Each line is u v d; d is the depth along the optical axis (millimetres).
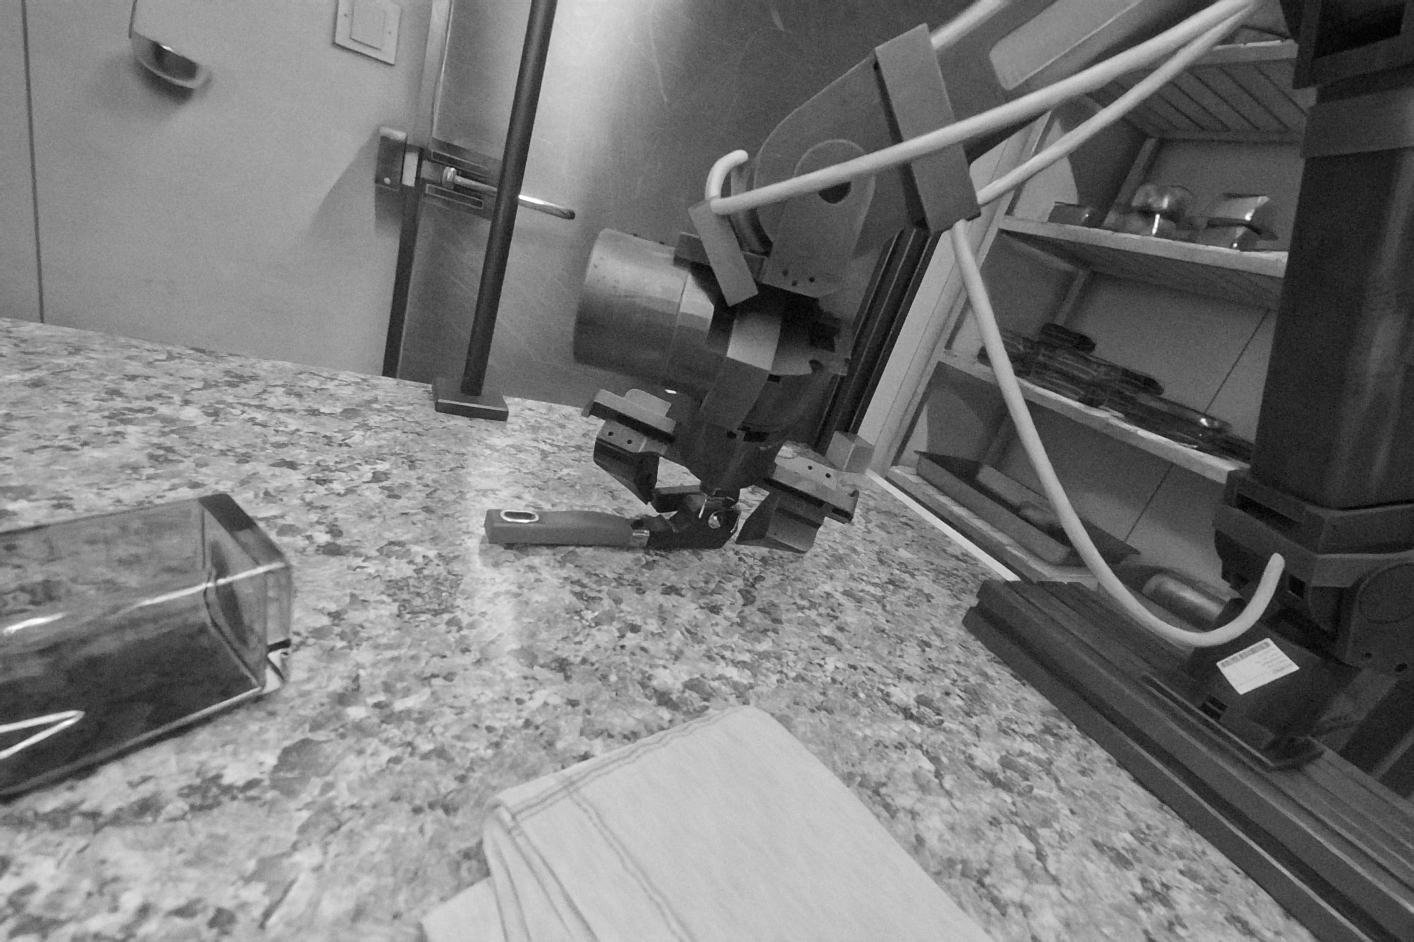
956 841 274
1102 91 1559
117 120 933
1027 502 1822
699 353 265
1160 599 1314
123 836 180
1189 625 1190
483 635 300
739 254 248
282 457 389
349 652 266
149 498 316
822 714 324
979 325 241
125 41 901
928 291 1691
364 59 1015
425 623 296
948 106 228
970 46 230
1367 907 274
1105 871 284
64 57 884
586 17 1016
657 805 221
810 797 242
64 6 864
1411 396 274
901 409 1846
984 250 1641
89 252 985
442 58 969
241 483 352
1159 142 1706
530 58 461
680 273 265
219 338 1103
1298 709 331
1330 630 311
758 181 244
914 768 308
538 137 1064
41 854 170
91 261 991
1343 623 303
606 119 1094
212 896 174
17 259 956
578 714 274
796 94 1206
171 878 174
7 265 955
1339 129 265
